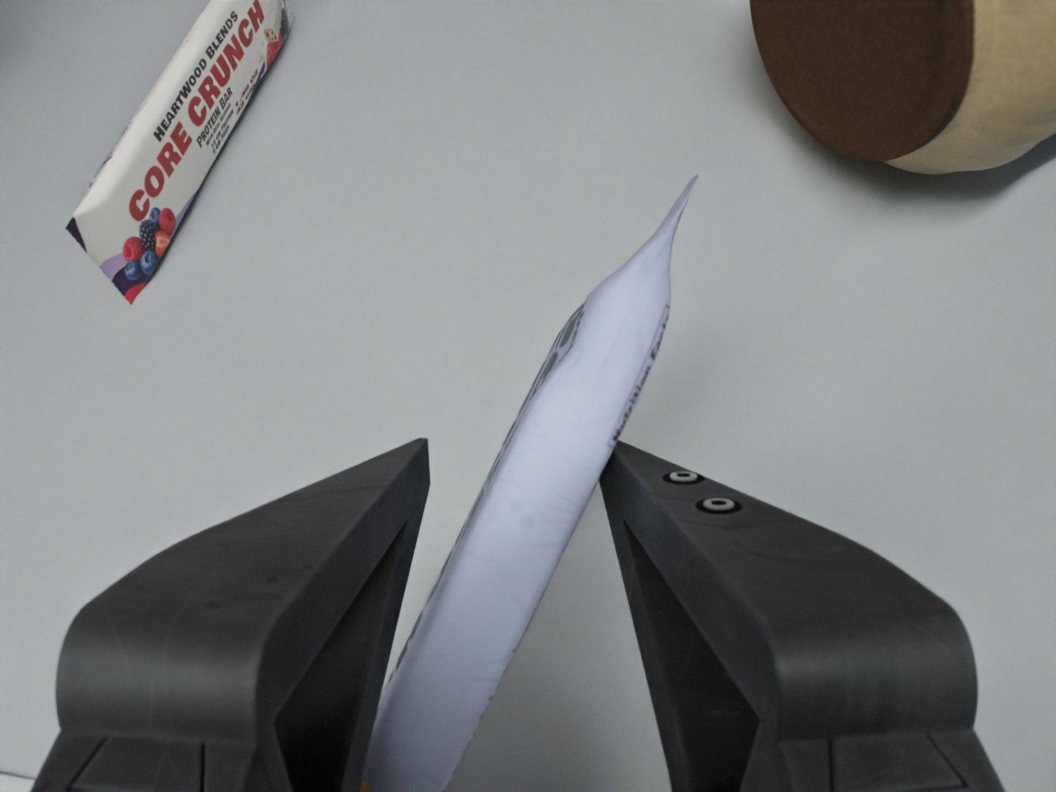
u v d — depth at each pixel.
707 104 0.298
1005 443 0.231
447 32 0.324
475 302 0.263
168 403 0.253
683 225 0.273
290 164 0.296
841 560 0.085
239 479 0.239
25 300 0.275
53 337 0.267
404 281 0.269
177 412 0.251
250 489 0.238
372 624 0.115
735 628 0.079
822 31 0.243
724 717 0.104
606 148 0.290
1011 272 0.258
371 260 0.273
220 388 0.254
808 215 0.272
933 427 0.235
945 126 0.216
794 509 0.226
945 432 0.234
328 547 0.091
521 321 0.259
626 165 0.286
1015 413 0.235
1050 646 0.204
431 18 0.329
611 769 0.198
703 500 0.107
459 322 0.260
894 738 0.069
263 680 0.070
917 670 0.069
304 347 0.259
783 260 0.264
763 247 0.267
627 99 0.301
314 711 0.104
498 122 0.299
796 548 0.089
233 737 0.069
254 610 0.075
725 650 0.083
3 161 0.308
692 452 0.236
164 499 0.238
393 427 0.245
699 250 0.268
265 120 0.307
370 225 0.280
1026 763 0.191
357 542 0.100
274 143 0.301
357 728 0.104
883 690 0.069
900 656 0.070
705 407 0.242
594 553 0.224
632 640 0.212
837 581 0.080
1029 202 0.271
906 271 0.260
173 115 0.262
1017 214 0.269
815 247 0.266
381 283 0.269
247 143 0.302
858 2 0.224
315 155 0.297
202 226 0.285
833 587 0.079
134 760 0.067
